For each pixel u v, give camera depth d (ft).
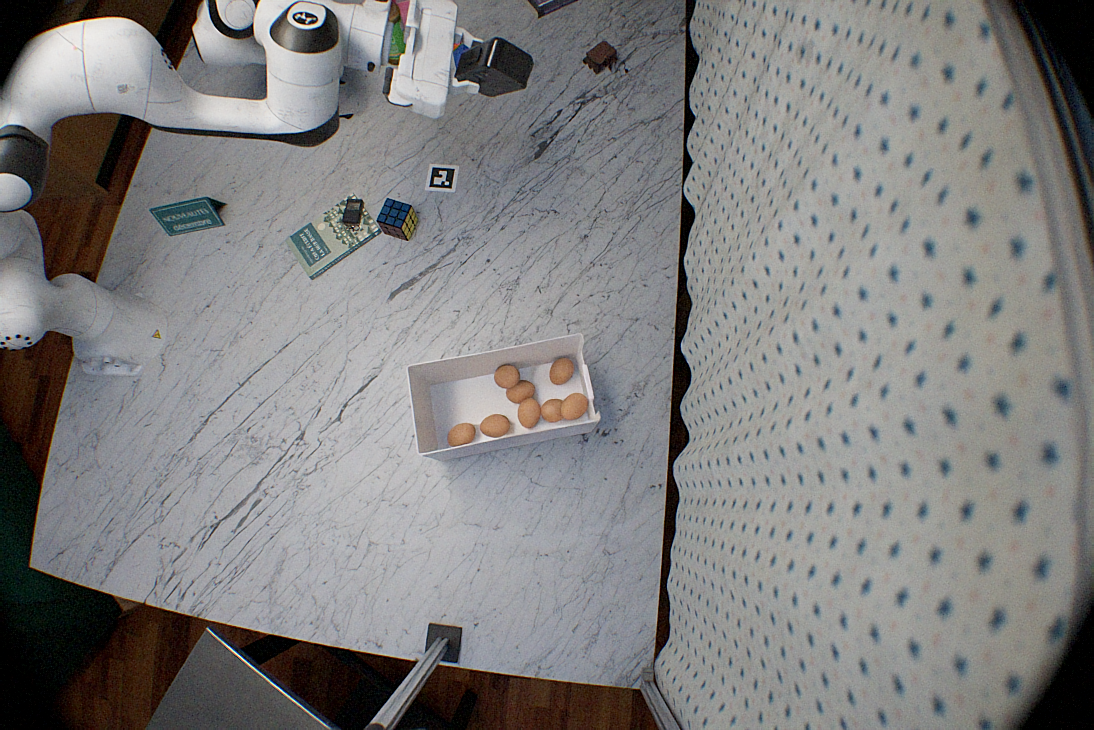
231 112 2.139
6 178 1.600
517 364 3.224
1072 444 0.685
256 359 3.407
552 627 2.983
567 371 3.191
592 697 5.118
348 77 3.957
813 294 1.592
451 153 3.760
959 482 0.950
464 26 4.059
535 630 2.980
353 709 4.200
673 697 2.460
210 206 3.498
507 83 2.456
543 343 2.881
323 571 3.075
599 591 3.027
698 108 3.723
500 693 5.142
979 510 0.878
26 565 4.305
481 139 3.785
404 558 3.090
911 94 1.120
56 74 1.545
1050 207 0.610
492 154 3.752
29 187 1.707
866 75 1.335
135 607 5.169
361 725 4.167
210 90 3.976
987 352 0.851
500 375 3.091
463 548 3.099
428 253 3.569
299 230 3.566
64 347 6.137
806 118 1.810
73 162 5.930
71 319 2.718
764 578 1.672
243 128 2.183
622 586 3.032
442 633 2.947
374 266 3.553
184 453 3.260
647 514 3.129
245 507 3.173
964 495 0.929
